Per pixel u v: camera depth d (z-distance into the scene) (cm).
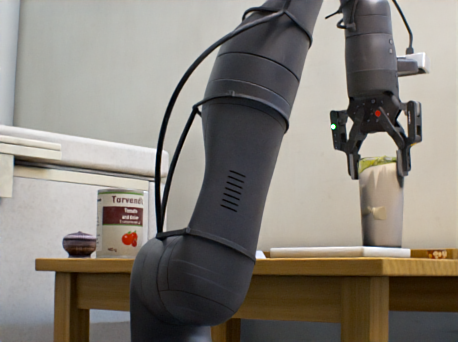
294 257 116.2
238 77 88.3
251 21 90.9
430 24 157.6
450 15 155.0
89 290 143.3
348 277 109.4
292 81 90.4
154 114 203.0
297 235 173.0
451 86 153.7
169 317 84.8
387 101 125.2
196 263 81.8
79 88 222.3
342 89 169.2
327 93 171.4
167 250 83.7
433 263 113.3
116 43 214.5
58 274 147.1
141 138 205.2
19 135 160.1
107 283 140.6
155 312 86.1
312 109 173.5
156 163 83.6
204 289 81.7
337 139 129.9
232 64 89.2
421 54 133.2
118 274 139.0
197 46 196.0
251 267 85.8
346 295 109.3
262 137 87.4
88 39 221.9
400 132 125.7
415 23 159.7
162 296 83.0
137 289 86.6
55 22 232.1
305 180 173.0
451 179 152.1
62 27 229.7
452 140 152.7
